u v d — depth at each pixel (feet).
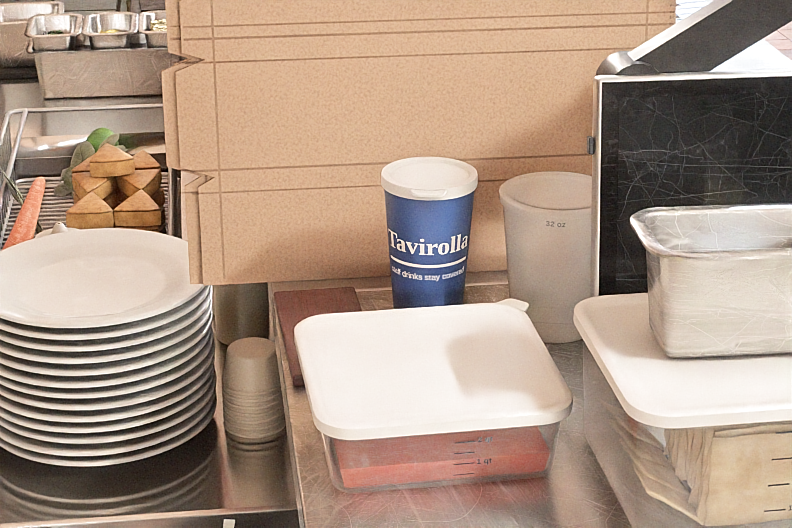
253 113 5.478
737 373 4.128
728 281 4.065
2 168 8.872
